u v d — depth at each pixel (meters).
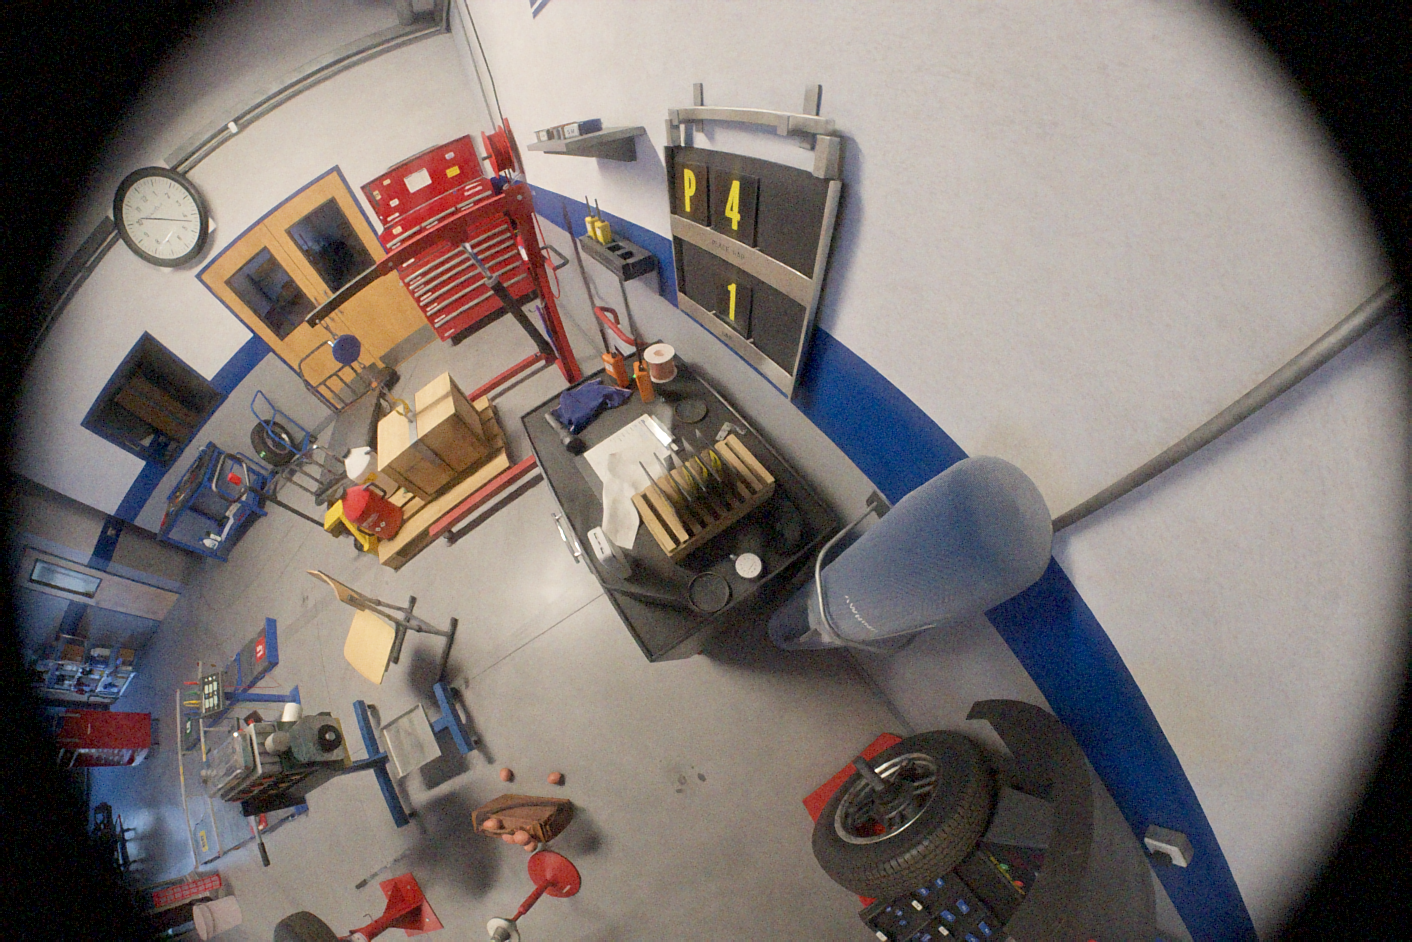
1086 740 0.376
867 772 0.707
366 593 1.596
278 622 1.402
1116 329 0.178
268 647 1.220
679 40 0.279
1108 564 0.284
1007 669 0.557
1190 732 0.168
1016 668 0.528
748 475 0.742
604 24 0.310
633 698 1.441
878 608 0.452
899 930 0.380
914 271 0.351
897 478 0.629
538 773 1.234
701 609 0.687
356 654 1.053
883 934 0.370
